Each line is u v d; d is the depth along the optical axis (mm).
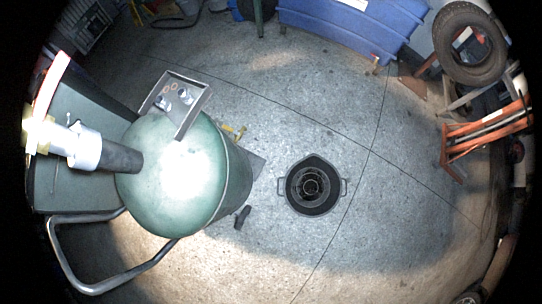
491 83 326
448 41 426
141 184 256
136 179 255
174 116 303
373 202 894
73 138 99
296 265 820
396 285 741
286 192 856
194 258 819
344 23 817
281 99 1037
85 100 242
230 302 751
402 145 972
